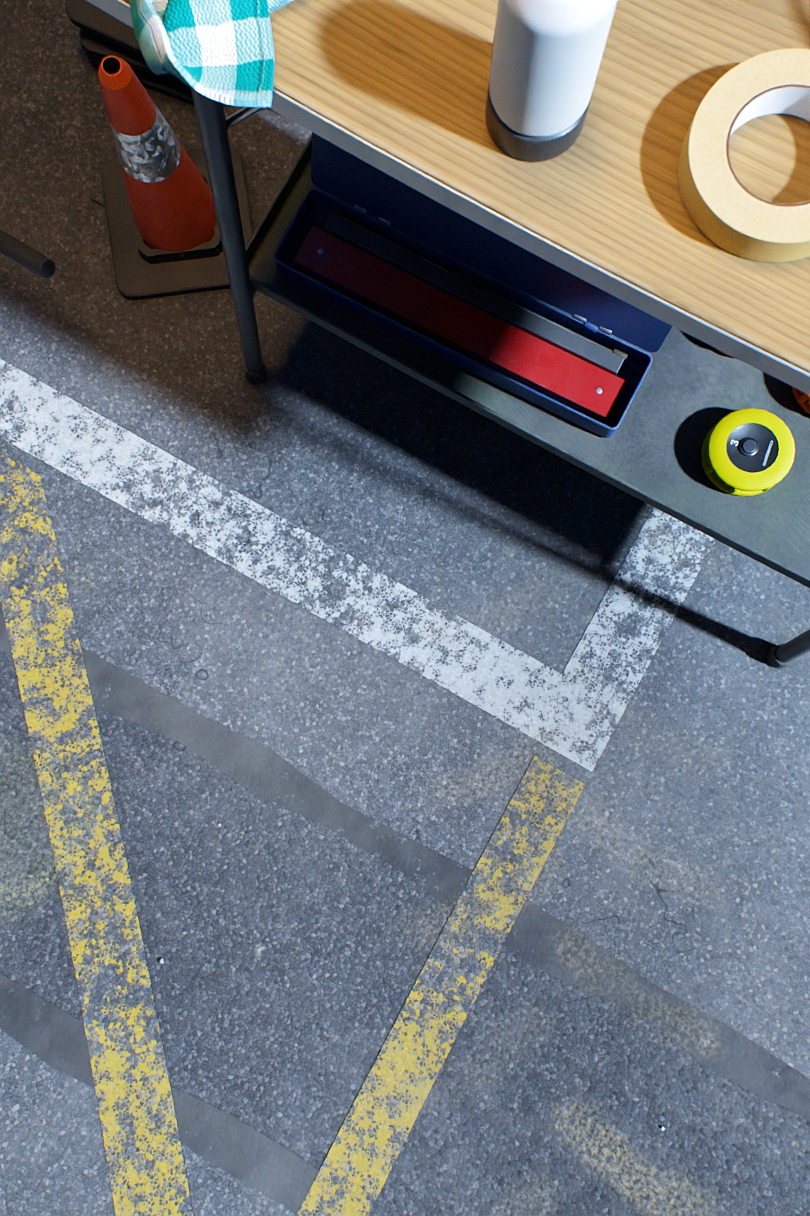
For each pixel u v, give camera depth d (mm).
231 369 1456
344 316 1214
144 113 1223
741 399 1196
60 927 1342
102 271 1478
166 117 1512
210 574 1411
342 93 684
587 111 665
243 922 1341
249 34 679
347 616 1400
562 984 1328
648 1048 1317
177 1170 1298
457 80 685
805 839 1354
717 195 646
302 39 690
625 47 688
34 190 1495
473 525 1420
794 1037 1319
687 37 688
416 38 690
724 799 1362
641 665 1388
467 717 1380
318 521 1422
